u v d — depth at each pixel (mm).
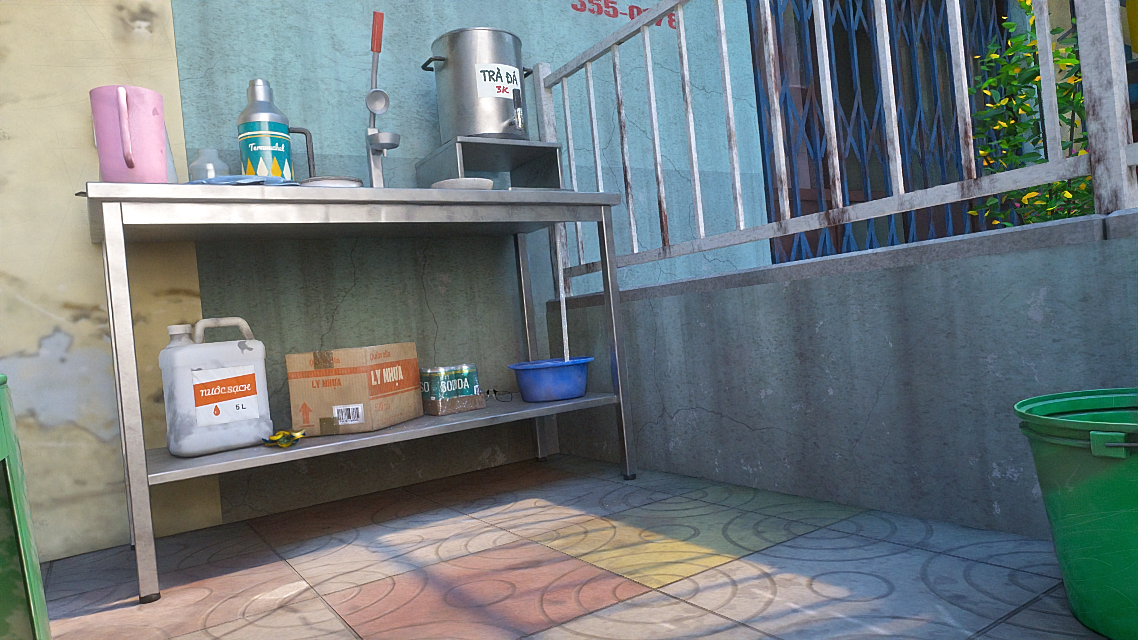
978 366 1217
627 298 2000
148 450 1675
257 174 1756
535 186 2134
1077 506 821
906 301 1315
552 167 2048
